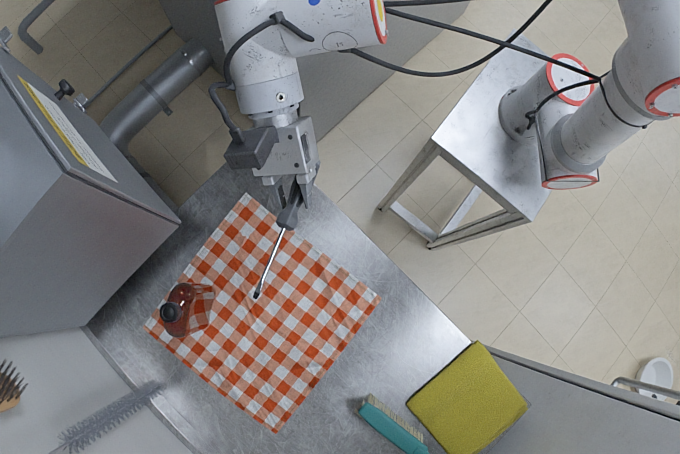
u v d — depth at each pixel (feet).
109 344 2.594
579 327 5.694
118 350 2.639
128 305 2.726
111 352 2.533
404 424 2.671
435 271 5.753
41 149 1.255
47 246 1.476
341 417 2.671
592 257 5.822
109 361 2.488
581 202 5.919
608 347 5.662
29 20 5.331
